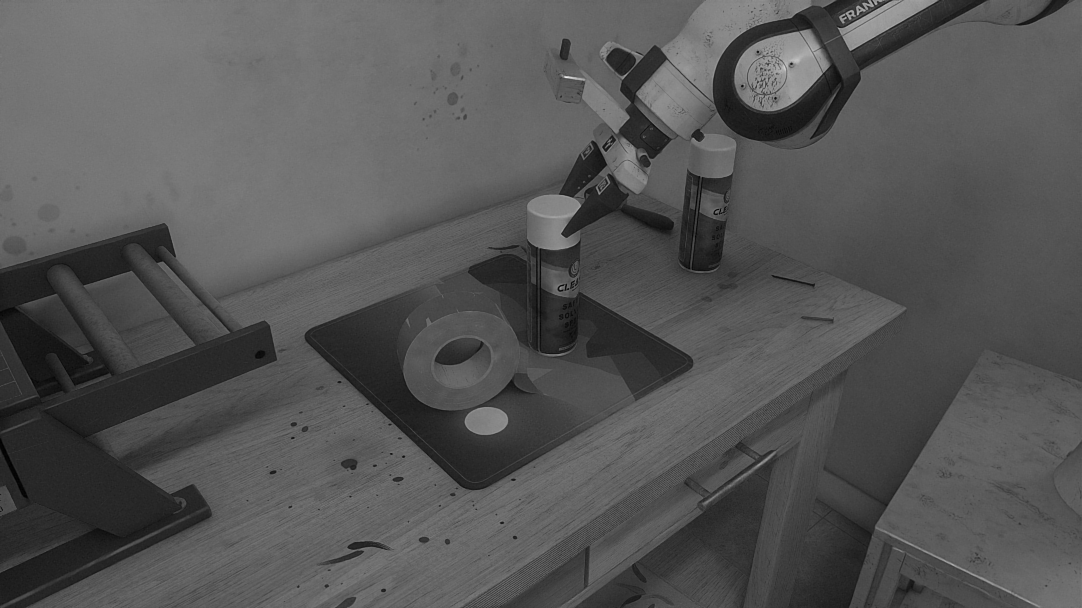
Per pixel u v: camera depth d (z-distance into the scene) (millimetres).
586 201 864
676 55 804
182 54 943
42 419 632
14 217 898
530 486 797
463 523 756
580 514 766
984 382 1196
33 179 895
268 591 691
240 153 1037
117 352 725
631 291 1113
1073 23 1191
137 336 1019
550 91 1337
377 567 713
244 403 906
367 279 1140
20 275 846
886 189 1509
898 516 972
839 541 1798
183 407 900
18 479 638
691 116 818
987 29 1283
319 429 869
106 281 993
